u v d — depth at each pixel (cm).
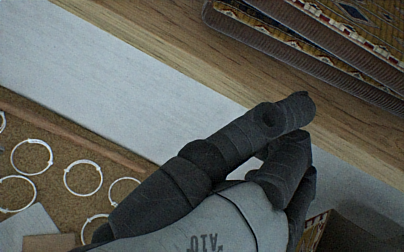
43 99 69.6
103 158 70.3
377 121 24.7
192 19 23.3
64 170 65.6
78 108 67.8
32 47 58.5
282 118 15.7
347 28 21.1
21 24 55.1
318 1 21.2
